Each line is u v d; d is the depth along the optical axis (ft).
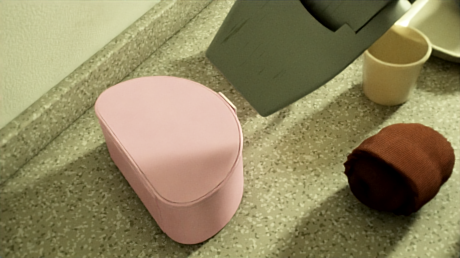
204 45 2.055
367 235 1.502
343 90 1.867
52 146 1.767
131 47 1.918
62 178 1.681
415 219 1.528
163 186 1.404
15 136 1.639
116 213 1.588
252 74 1.237
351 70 1.928
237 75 1.252
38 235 1.553
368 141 1.508
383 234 1.502
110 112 1.583
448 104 1.801
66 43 1.743
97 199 1.624
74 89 1.767
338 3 1.163
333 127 1.761
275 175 1.649
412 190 1.433
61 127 1.787
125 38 1.893
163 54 2.033
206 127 1.528
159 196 1.384
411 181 1.412
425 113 1.781
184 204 1.365
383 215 1.541
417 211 1.544
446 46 1.959
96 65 1.813
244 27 1.206
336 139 1.728
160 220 1.484
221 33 1.229
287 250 1.484
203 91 1.621
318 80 1.194
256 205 1.583
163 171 1.435
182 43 2.069
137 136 1.519
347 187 1.608
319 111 1.810
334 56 1.180
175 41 2.078
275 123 1.785
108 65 1.856
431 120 1.760
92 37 1.828
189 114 1.563
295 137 1.742
